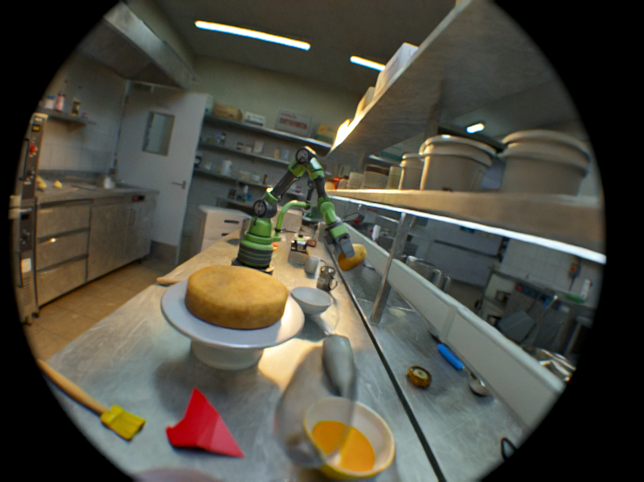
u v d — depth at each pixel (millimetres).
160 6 2742
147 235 2895
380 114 1002
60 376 337
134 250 2681
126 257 2552
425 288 622
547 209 183
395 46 2758
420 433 461
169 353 509
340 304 992
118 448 285
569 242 187
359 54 3090
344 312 929
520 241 3477
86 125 2126
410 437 437
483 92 611
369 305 1055
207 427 347
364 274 1519
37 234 1404
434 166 488
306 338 703
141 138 2911
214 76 4244
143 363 460
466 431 468
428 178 501
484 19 365
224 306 458
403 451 403
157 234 3132
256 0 2468
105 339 485
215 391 448
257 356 557
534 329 2001
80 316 1755
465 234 6178
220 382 473
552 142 303
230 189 3953
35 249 1411
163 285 786
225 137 4243
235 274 590
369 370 624
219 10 2751
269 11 2633
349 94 4379
